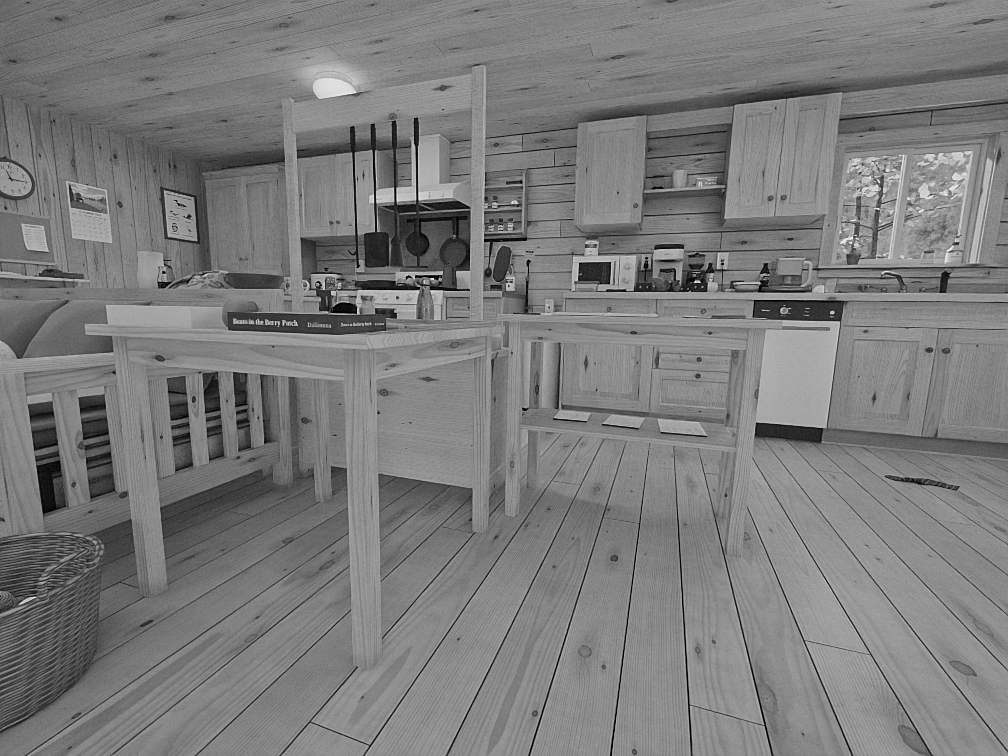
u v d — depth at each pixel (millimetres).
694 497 1964
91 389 1410
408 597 1244
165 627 1110
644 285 3068
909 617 1202
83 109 3414
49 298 2313
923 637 1127
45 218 3467
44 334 1979
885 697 947
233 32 2416
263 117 3495
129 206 4009
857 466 2416
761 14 2189
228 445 1693
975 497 2024
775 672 1007
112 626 1110
